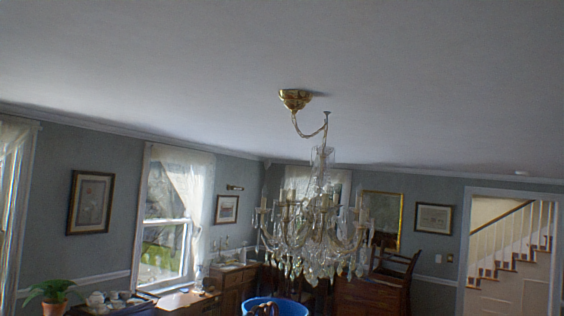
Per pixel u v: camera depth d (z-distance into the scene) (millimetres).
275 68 1241
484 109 1497
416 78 1193
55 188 3136
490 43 870
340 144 3215
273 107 1901
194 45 1092
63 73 1597
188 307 3986
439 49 939
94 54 1275
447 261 4939
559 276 4398
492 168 3982
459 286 4846
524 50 889
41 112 2932
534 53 900
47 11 938
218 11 849
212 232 5081
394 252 5245
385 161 4488
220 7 828
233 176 5434
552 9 692
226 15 866
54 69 1541
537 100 1292
